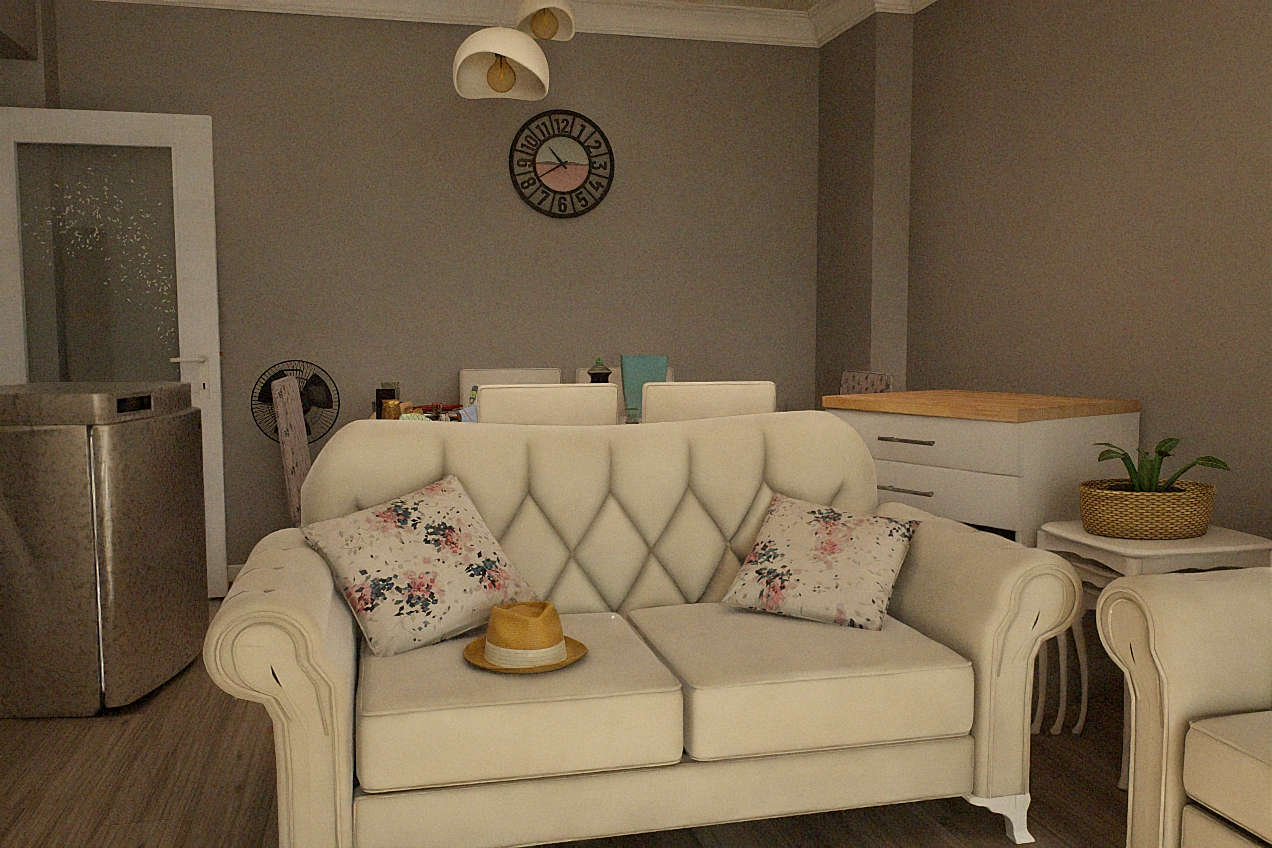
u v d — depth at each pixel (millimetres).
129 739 3050
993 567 2430
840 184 5220
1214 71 3126
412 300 5058
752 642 2468
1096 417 3283
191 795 2683
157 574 3375
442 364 5117
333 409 5016
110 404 3170
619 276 5283
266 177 4858
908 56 4860
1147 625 2109
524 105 5102
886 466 3461
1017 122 4086
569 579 2840
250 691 1994
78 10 4619
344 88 4903
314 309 4957
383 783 2074
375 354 5039
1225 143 3092
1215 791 1930
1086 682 3054
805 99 5430
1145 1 3398
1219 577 2219
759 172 5406
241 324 4887
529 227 5158
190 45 4736
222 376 4887
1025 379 4074
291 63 4841
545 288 5202
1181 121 3258
